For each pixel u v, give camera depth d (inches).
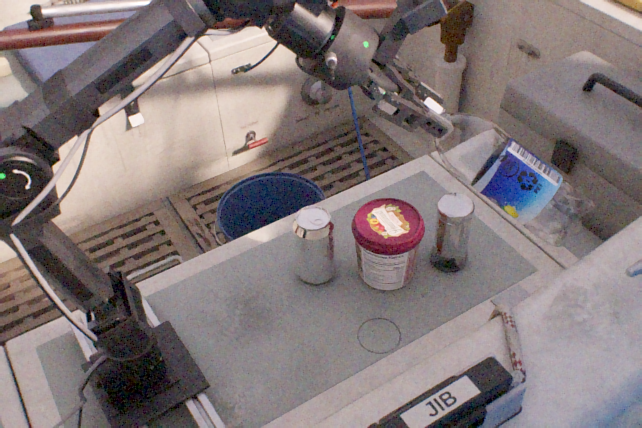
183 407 37.51
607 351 22.90
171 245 68.80
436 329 40.68
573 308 24.27
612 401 21.70
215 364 39.47
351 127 79.80
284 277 44.11
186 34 24.46
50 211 26.17
